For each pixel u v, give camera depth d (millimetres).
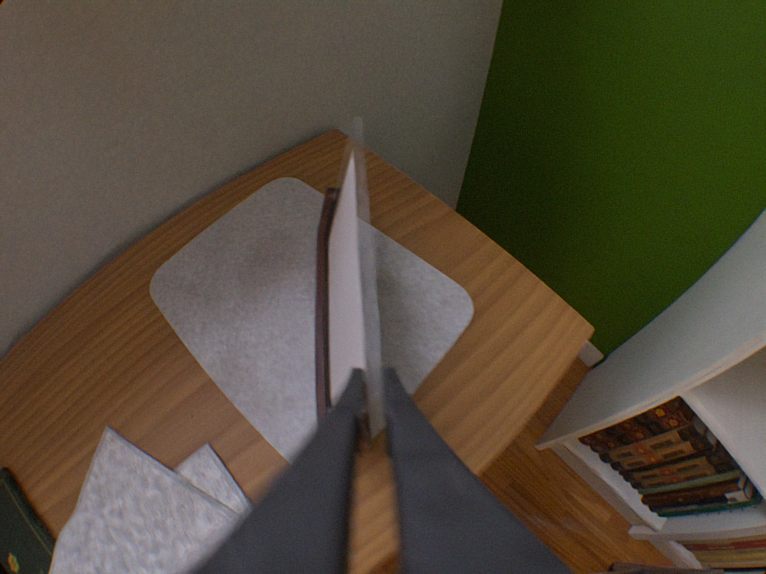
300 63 340
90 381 233
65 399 219
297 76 350
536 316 288
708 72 277
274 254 309
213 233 321
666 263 513
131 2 167
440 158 696
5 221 188
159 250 312
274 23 281
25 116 156
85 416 215
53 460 186
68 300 274
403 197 357
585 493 645
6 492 142
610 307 682
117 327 264
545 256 766
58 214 237
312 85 374
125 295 282
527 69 523
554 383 256
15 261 216
